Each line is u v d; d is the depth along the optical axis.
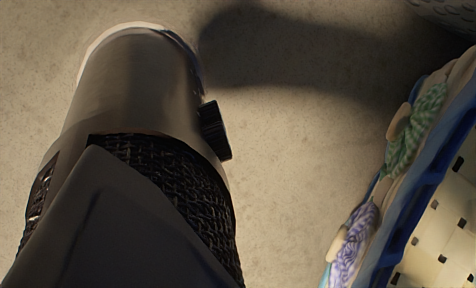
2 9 0.207
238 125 0.260
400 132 0.215
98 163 0.065
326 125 0.276
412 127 0.211
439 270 0.325
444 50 0.285
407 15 0.271
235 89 0.254
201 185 0.096
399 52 0.277
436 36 0.281
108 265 0.051
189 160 0.101
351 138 0.283
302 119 0.270
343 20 0.261
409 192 0.178
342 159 0.285
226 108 0.256
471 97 0.171
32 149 0.230
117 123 0.097
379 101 0.282
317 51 0.262
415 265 0.319
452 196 0.311
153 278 0.056
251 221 0.279
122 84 0.120
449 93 0.206
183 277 0.060
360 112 0.280
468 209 0.316
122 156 0.092
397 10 0.269
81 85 0.135
